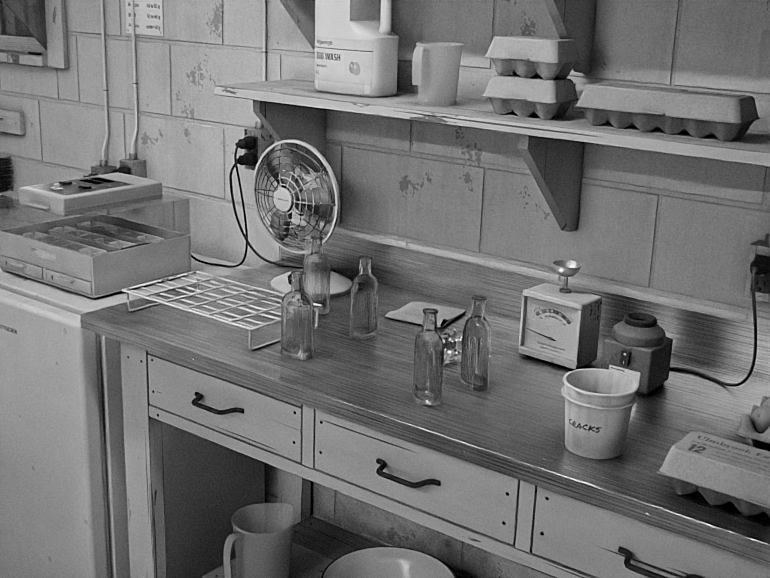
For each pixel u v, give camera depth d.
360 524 2.734
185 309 2.120
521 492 1.709
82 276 2.422
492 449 1.649
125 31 2.893
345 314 2.283
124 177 2.665
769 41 1.861
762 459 1.475
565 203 2.103
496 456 1.635
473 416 1.771
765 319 1.970
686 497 1.513
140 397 2.277
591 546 1.648
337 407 1.822
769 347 1.972
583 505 1.642
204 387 2.140
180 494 2.622
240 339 2.105
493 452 1.638
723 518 1.456
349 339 2.126
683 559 1.554
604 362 1.915
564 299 1.974
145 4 2.817
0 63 3.279
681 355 2.084
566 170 2.078
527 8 2.136
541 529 1.700
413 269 2.448
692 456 1.484
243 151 2.711
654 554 1.582
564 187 2.086
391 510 1.894
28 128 3.260
